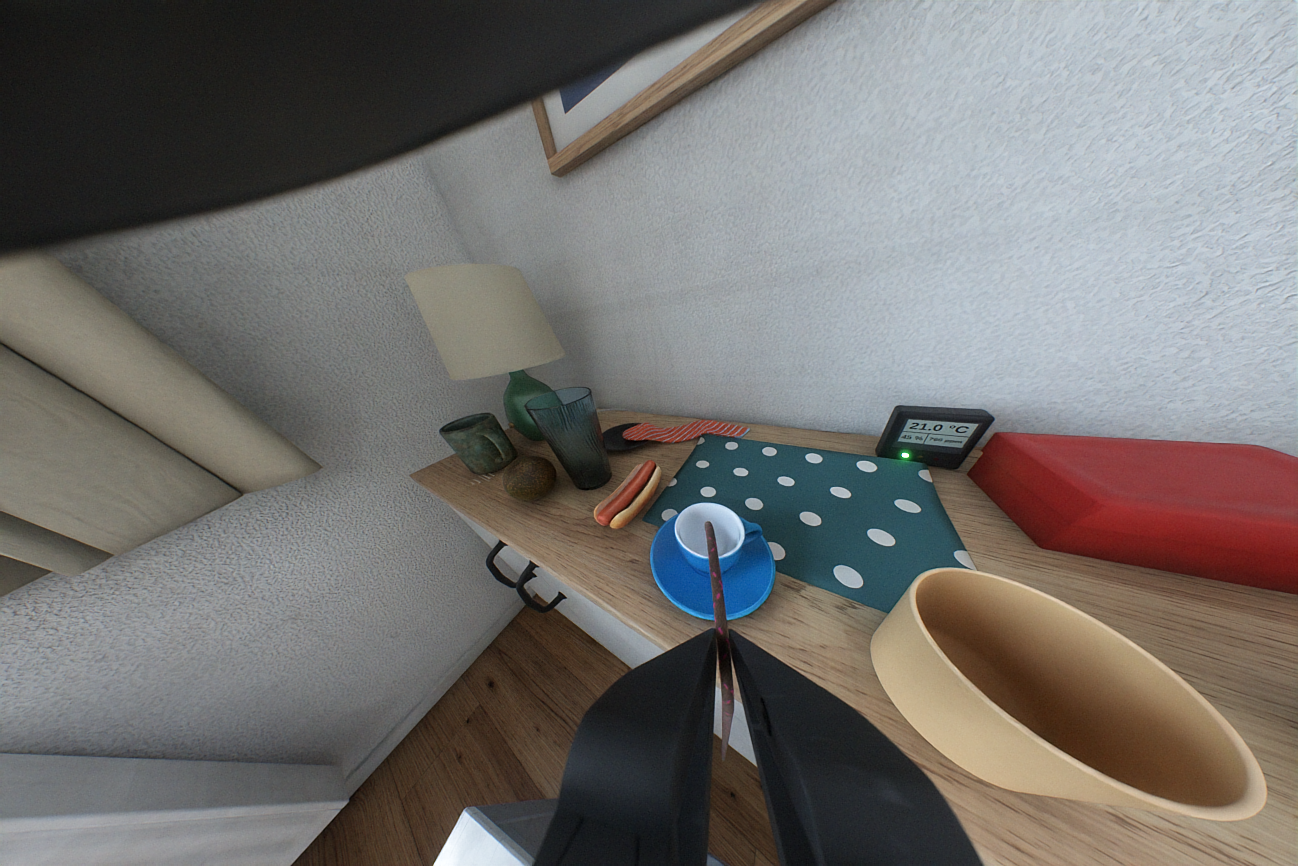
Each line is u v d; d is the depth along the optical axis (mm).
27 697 312
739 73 265
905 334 316
